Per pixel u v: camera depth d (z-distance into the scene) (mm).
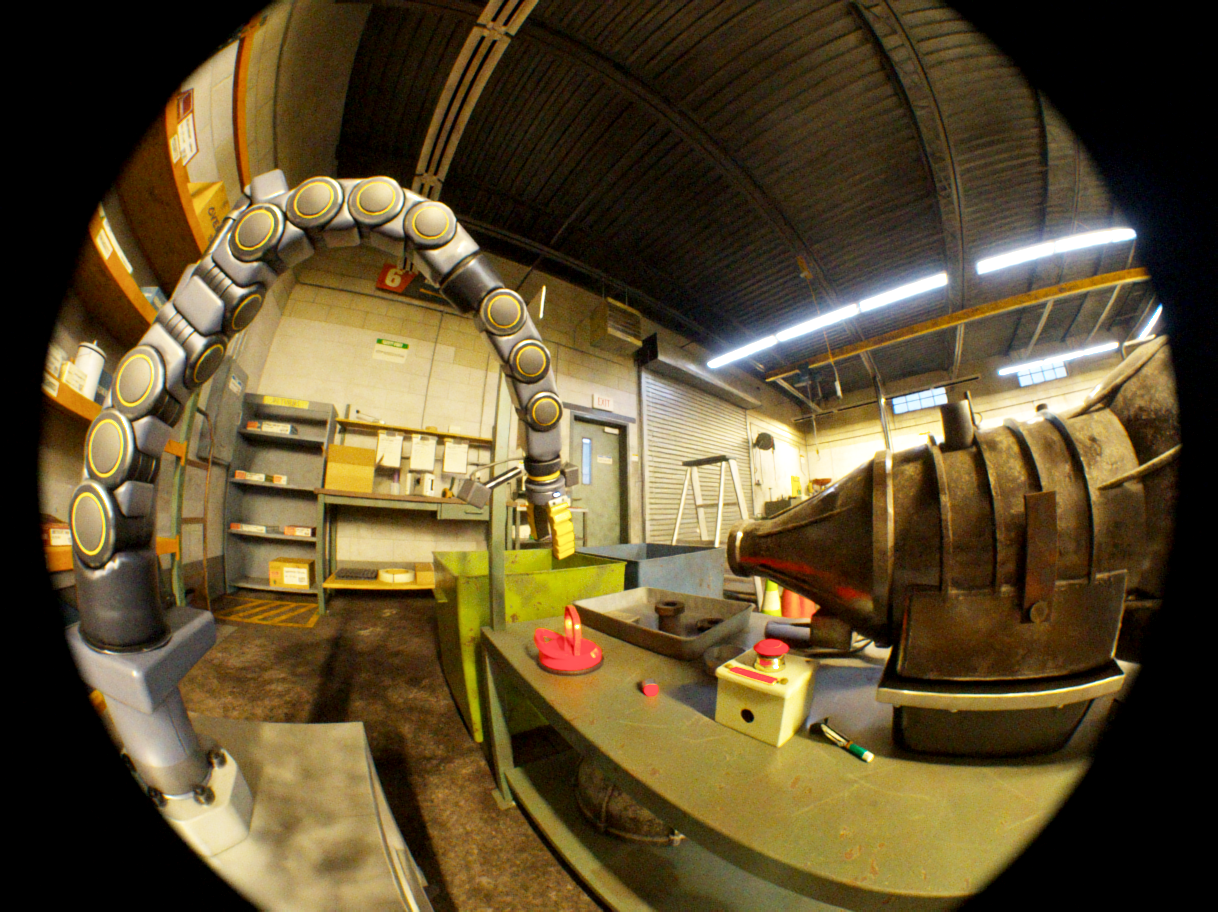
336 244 192
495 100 1575
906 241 2558
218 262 106
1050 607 77
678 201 2835
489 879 264
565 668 439
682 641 476
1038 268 1589
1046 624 81
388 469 2557
